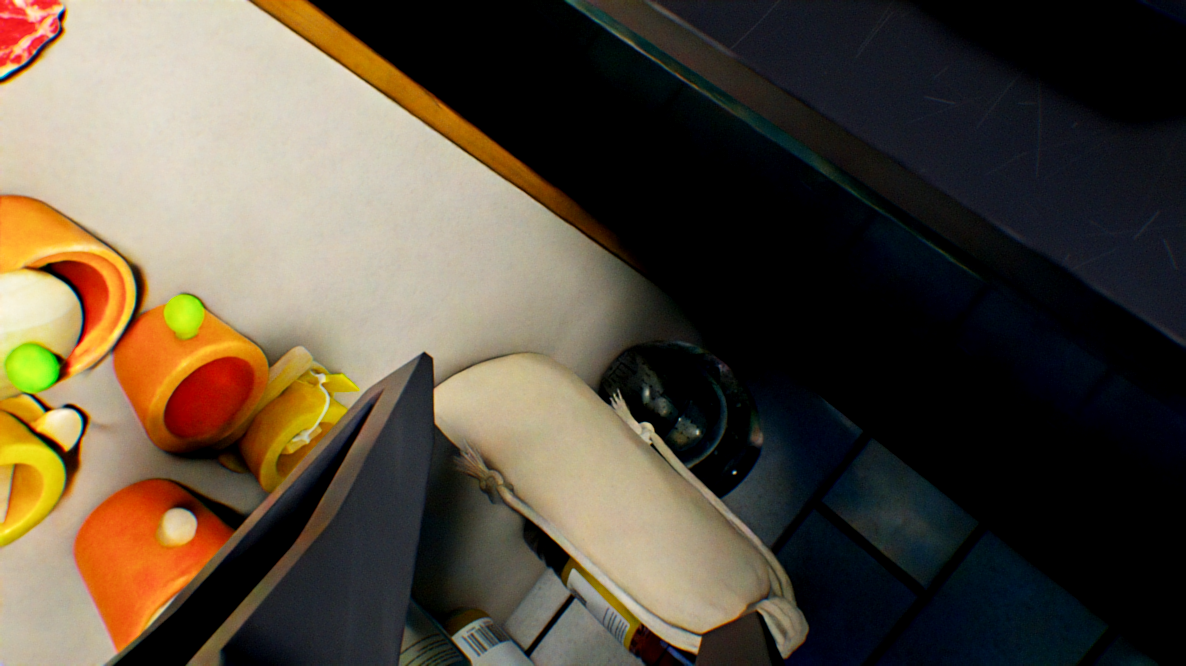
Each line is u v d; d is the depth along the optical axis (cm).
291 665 9.1
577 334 75.3
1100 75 22.0
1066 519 80.6
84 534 52.6
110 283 40.9
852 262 46.4
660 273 78.3
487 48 94.8
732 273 94.5
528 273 67.1
